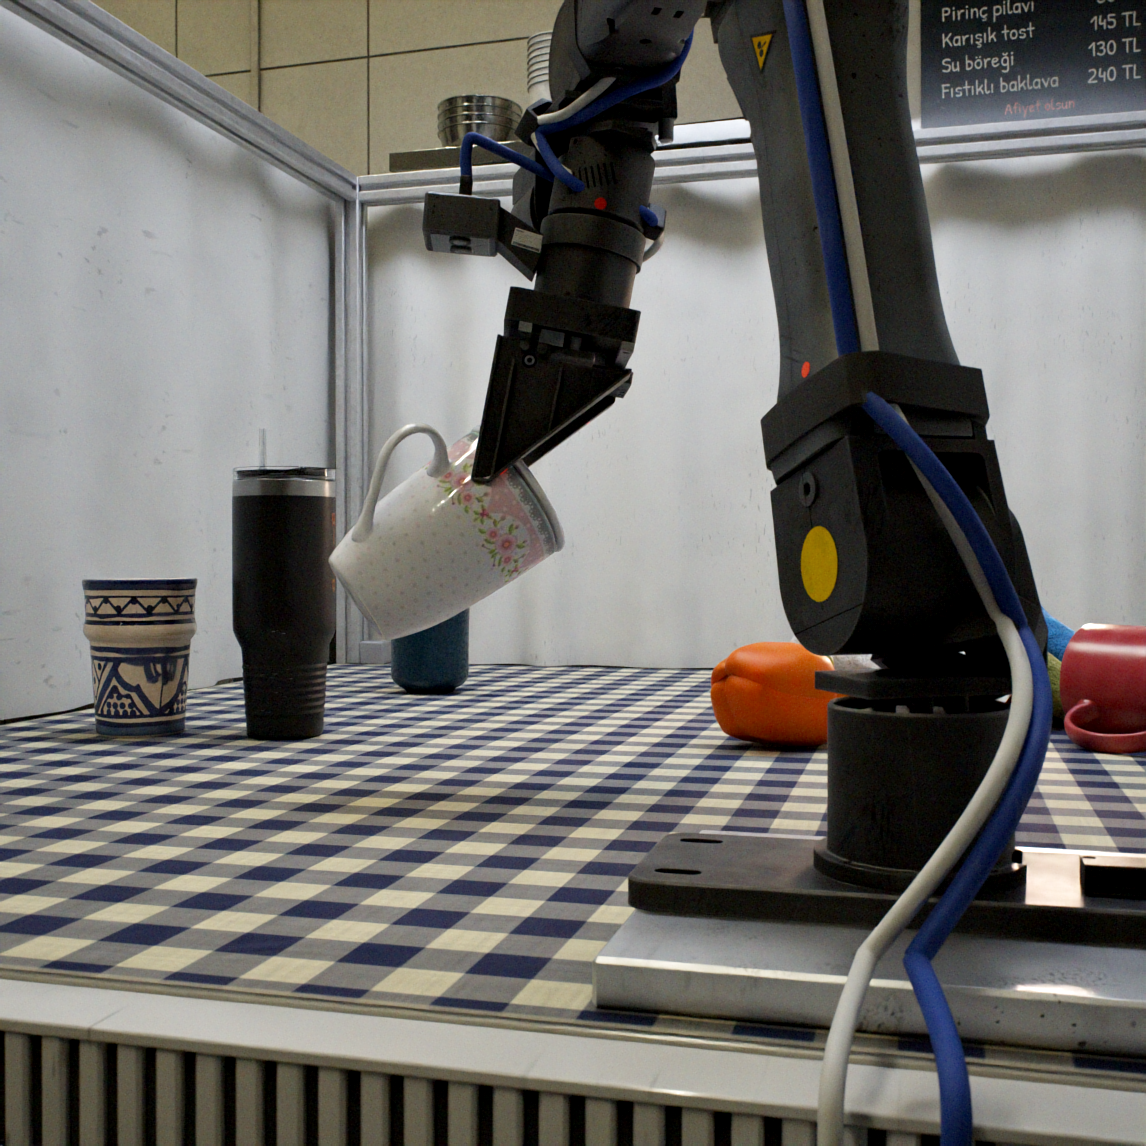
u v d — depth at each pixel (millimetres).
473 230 726
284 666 915
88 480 1154
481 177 1516
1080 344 1383
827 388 434
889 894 406
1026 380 1406
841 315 428
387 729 977
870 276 454
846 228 432
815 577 449
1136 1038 338
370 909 482
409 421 1581
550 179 754
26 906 486
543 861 557
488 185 1507
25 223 1065
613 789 727
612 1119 332
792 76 474
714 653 1502
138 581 920
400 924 462
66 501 1113
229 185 1358
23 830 620
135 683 927
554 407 700
